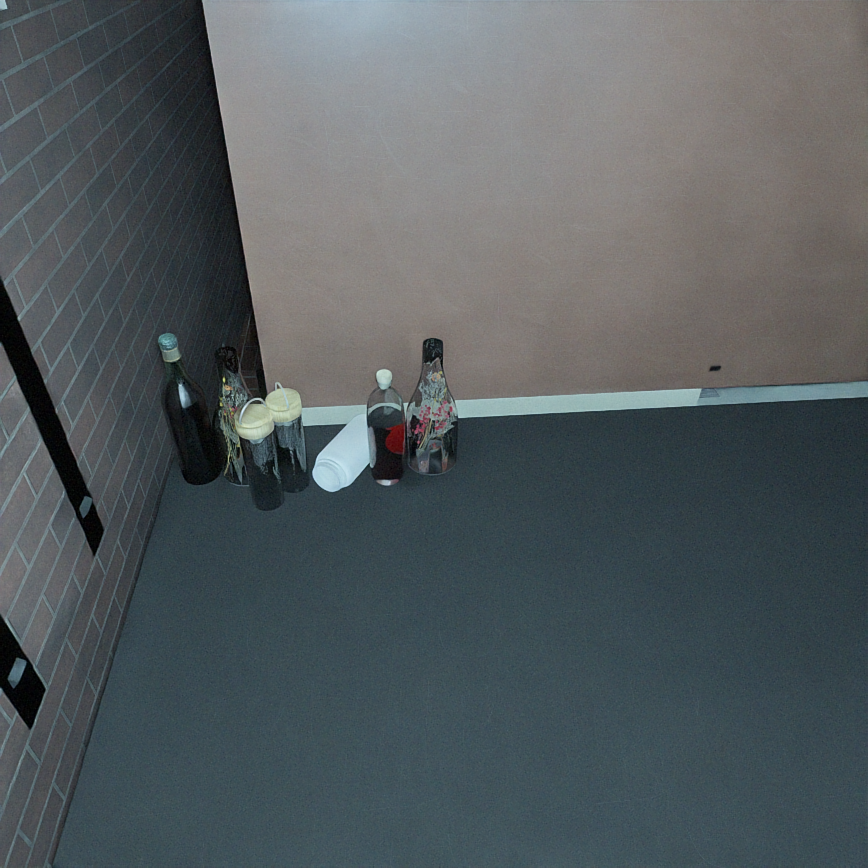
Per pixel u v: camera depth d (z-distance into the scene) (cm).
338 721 105.5
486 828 93.8
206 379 256.8
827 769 100.9
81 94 153.2
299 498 143.8
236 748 101.9
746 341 170.2
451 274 150.6
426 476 149.8
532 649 116.0
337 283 149.1
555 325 161.5
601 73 128.5
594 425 165.2
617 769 100.4
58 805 125.0
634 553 133.3
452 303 155.1
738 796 97.6
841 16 126.8
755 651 116.4
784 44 128.7
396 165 134.9
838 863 91.1
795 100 135.3
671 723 106.1
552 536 136.5
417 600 123.6
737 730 105.4
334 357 160.6
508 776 99.3
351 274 148.1
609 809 96.0
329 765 100.1
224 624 119.0
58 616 129.0
